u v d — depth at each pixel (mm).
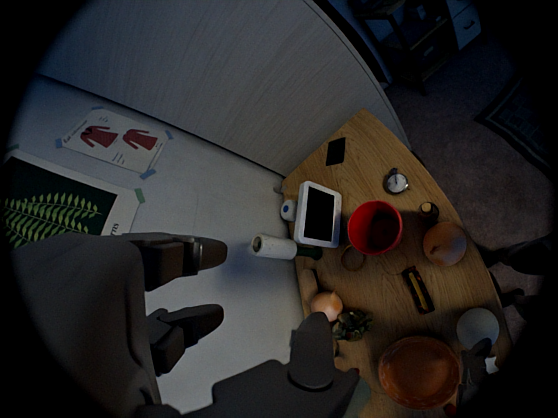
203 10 245
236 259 420
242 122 543
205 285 329
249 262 440
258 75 420
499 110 475
